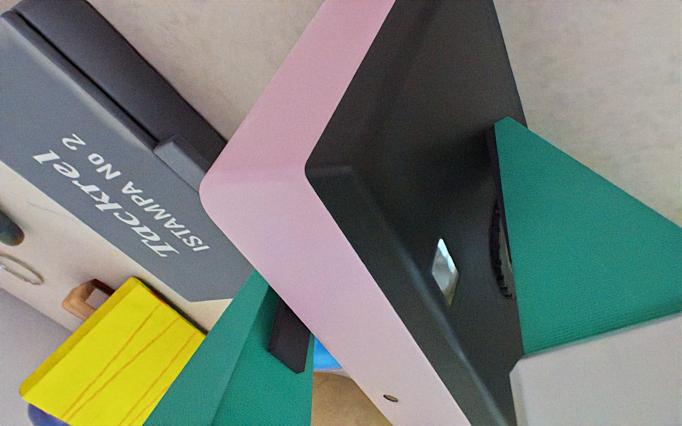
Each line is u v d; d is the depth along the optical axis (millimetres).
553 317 56
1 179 248
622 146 117
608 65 104
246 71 139
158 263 204
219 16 129
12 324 416
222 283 198
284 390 92
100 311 275
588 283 56
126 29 143
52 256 306
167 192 160
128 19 140
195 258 189
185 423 81
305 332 100
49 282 347
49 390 263
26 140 166
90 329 268
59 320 415
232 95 148
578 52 104
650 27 96
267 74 137
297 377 96
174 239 183
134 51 147
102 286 309
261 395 87
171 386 92
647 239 56
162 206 168
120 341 278
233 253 175
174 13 133
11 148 173
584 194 67
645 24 96
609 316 52
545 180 74
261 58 134
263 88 142
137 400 292
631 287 53
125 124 142
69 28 135
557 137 121
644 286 52
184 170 147
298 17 121
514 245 68
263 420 85
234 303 102
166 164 149
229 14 127
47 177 180
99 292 305
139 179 160
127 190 168
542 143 82
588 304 54
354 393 281
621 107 110
